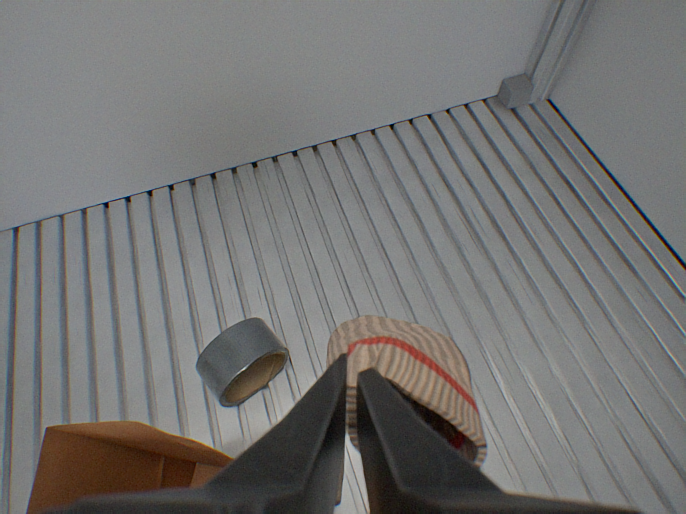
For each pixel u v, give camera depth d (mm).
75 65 483
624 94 590
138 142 595
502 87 717
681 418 491
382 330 178
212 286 601
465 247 604
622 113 602
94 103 528
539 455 483
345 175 674
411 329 183
